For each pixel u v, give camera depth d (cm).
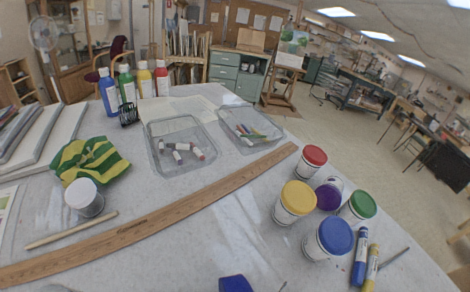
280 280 17.0
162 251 18.6
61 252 12.9
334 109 300.1
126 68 39.4
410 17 120.5
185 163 33.6
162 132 41.0
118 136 36.9
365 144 198.1
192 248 19.9
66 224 16.8
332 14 312.2
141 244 18.7
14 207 13.8
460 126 203.3
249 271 18.0
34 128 27.9
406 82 421.8
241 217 25.2
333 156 161.0
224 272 17.6
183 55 187.0
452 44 88.7
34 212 15.5
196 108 54.6
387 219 25.0
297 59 210.0
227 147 40.0
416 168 165.3
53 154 25.2
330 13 310.7
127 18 263.9
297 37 191.9
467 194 111.7
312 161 29.3
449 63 143.1
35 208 16.1
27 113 29.2
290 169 36.4
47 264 10.5
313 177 35.0
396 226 23.1
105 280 13.0
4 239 8.8
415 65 345.1
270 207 27.5
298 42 195.9
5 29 53.6
